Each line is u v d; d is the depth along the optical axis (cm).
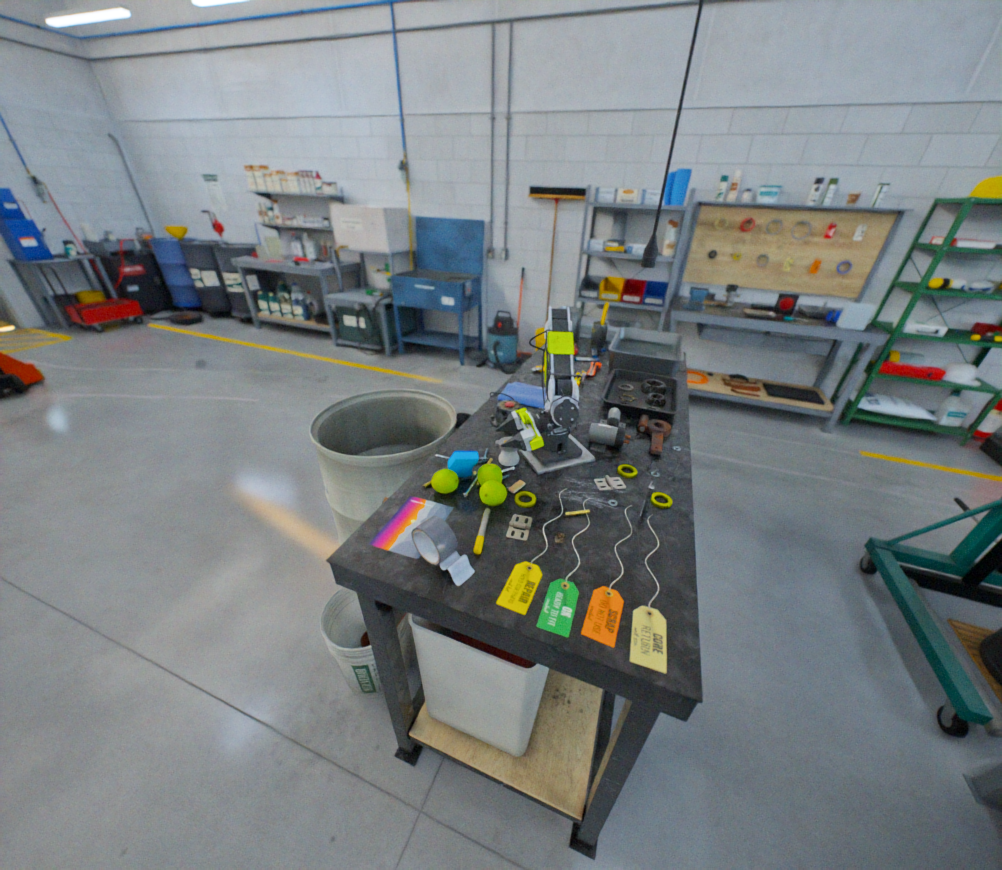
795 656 171.0
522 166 393.4
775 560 217.8
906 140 295.8
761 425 355.7
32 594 182.1
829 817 125.6
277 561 203.8
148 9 448.8
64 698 146.0
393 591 79.8
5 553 201.4
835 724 148.7
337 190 462.4
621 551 88.1
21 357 423.7
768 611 189.8
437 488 99.8
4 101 452.7
